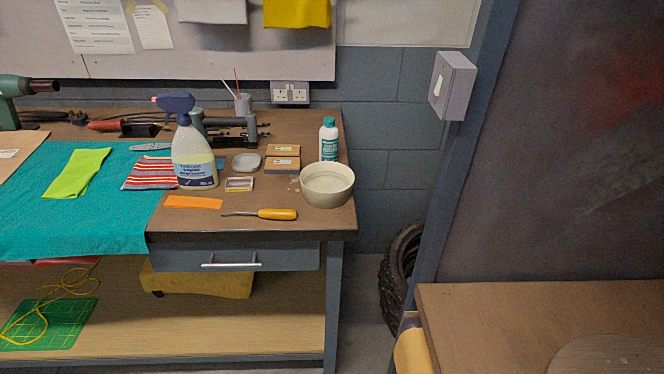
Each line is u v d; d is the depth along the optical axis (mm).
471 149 634
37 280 1527
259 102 1425
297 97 1377
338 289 1087
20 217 887
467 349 728
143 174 1022
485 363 706
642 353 670
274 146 1143
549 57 558
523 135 641
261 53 1276
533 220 771
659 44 552
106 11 1174
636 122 634
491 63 542
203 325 1381
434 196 730
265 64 1300
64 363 1292
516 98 598
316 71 1323
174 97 844
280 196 980
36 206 920
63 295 1461
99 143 1175
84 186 978
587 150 667
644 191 733
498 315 793
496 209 748
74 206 924
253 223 892
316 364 1491
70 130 1240
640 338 695
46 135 1193
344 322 1648
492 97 595
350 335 1598
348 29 1272
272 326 1385
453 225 771
